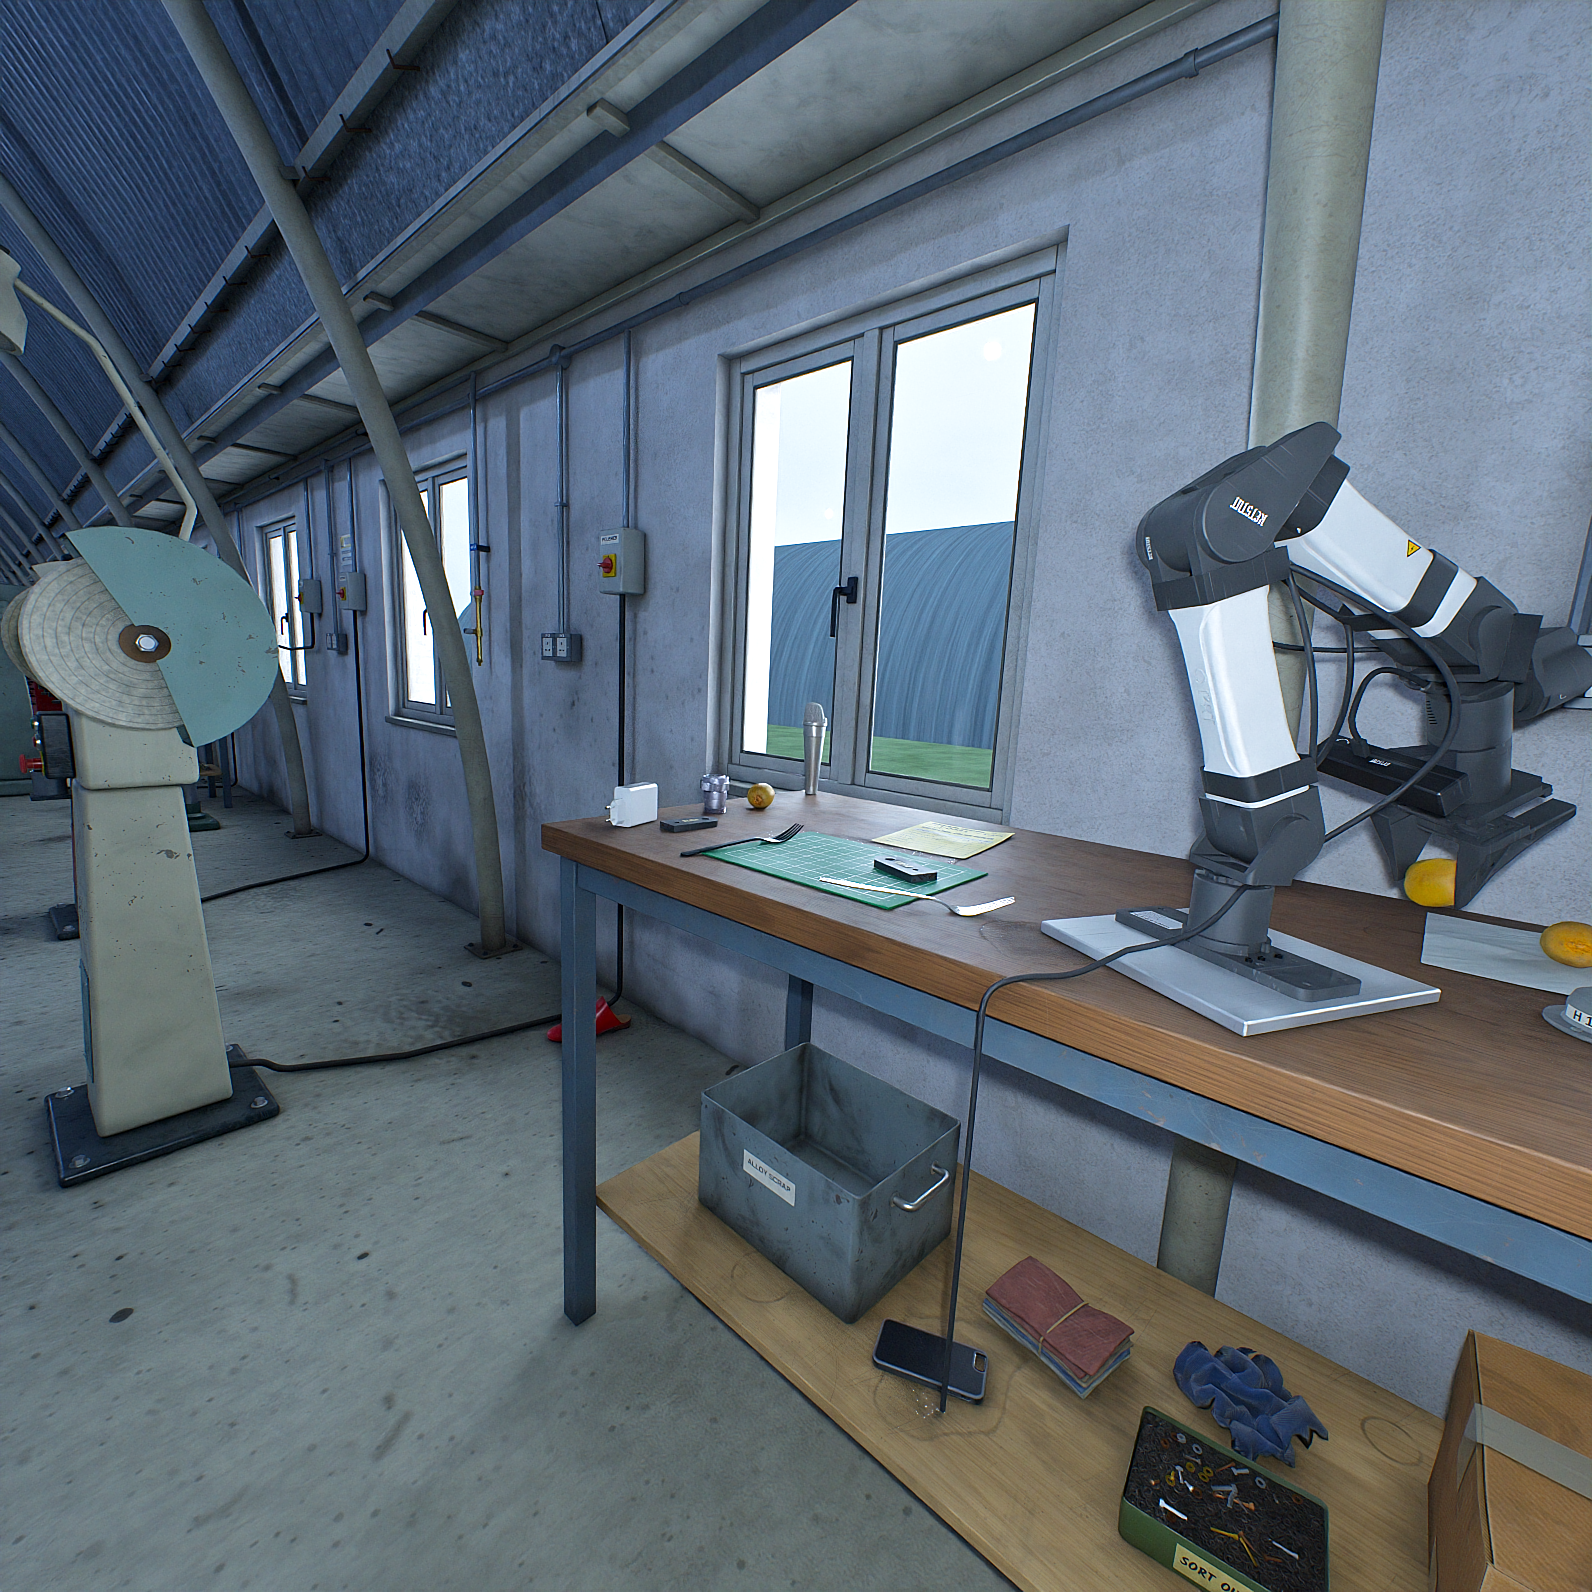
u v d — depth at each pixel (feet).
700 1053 7.009
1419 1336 3.623
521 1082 6.381
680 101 4.462
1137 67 3.905
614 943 8.110
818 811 4.318
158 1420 3.455
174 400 12.153
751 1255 3.691
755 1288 3.494
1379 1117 1.484
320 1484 3.224
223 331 9.633
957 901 2.684
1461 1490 2.214
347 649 12.893
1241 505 1.794
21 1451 3.292
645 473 6.967
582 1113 3.860
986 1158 5.188
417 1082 6.304
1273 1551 2.384
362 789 12.609
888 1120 4.129
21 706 16.861
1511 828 2.122
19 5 8.114
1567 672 2.046
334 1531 3.053
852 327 5.435
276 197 6.539
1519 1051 1.721
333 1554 2.975
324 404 10.373
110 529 3.884
